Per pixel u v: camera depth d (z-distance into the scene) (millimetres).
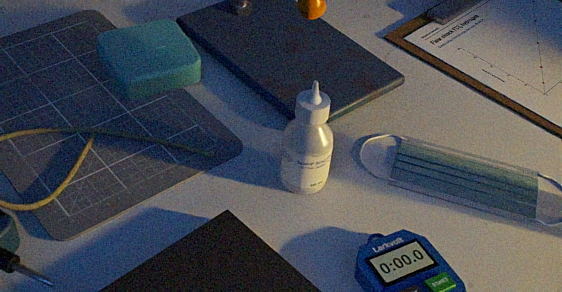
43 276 476
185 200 558
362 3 796
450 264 529
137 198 551
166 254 500
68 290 489
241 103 651
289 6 752
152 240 526
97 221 531
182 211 549
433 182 590
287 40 705
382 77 671
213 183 574
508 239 551
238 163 593
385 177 588
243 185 574
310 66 676
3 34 705
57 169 568
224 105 647
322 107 520
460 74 703
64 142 592
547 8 807
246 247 510
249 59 677
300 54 689
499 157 621
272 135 622
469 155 617
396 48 734
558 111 668
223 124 622
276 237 536
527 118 662
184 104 639
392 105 664
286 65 674
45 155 579
